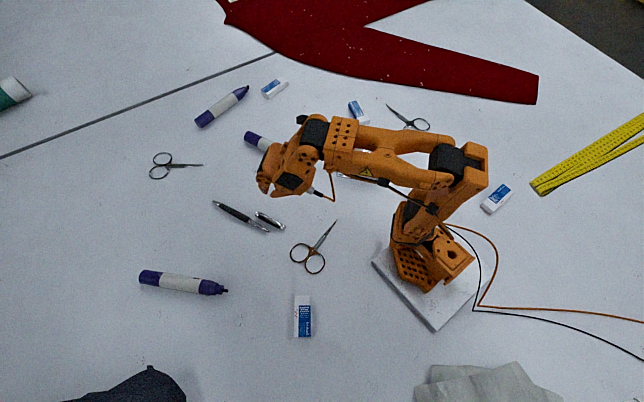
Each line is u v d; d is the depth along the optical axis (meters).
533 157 0.625
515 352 0.465
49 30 0.828
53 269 0.531
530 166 0.615
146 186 0.604
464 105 0.690
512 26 0.813
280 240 0.550
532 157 0.625
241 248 0.545
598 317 0.486
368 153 0.317
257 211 0.564
